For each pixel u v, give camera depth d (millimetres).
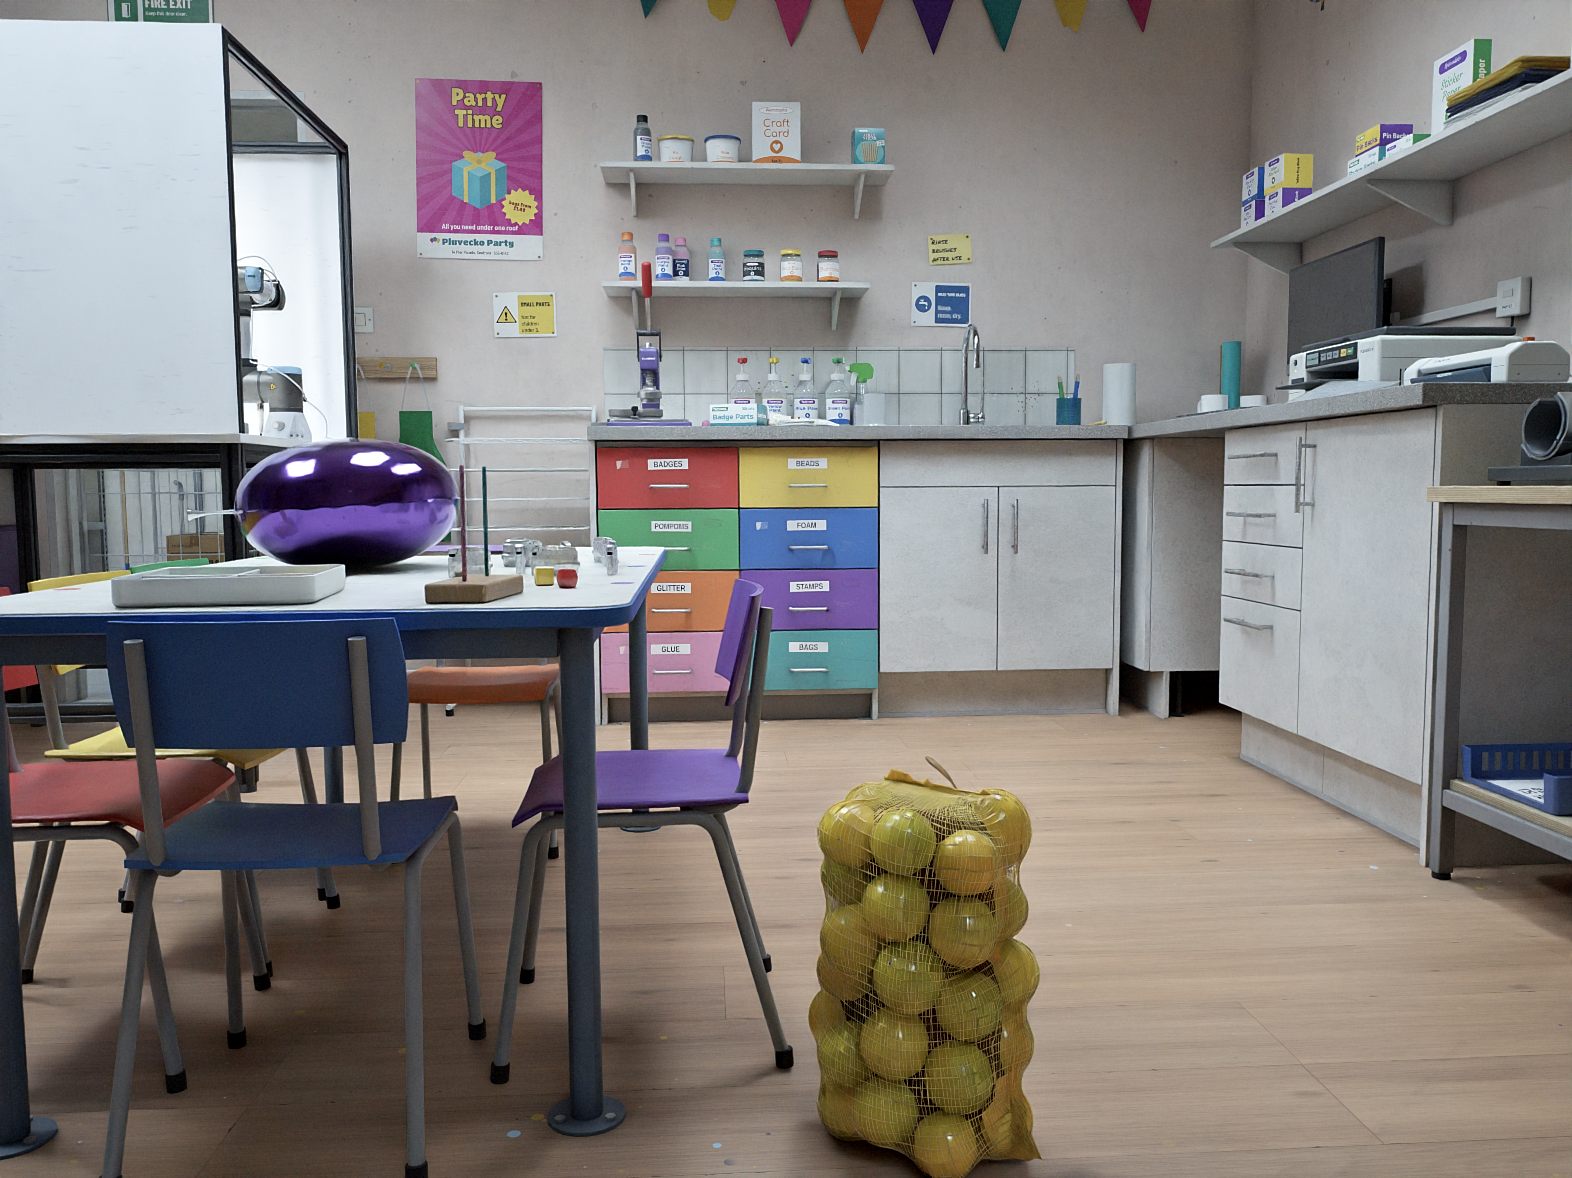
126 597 1331
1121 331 4405
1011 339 4380
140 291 2854
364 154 4176
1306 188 3763
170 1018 1505
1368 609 2545
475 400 4270
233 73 4125
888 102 4281
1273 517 2965
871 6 4236
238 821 1466
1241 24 4342
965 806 1331
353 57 4147
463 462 4252
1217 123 4366
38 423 2875
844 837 1309
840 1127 1365
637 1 4195
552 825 1517
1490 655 2329
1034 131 4324
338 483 1827
